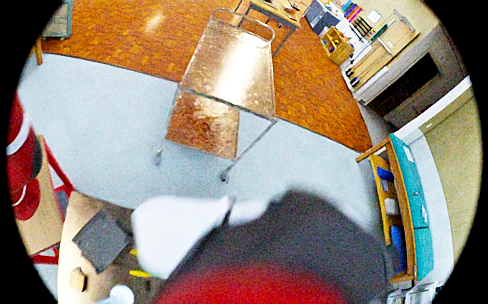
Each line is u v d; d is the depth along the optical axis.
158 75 1.904
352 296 0.057
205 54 1.187
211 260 0.068
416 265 1.457
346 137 2.973
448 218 1.657
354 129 3.246
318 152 2.459
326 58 4.336
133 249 0.491
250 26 3.355
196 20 2.713
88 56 1.598
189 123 1.528
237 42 1.418
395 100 4.533
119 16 2.063
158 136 1.627
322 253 0.056
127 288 0.422
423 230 1.701
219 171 1.742
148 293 0.447
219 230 0.096
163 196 1.433
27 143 0.249
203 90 1.037
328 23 4.806
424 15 2.155
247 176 1.844
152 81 1.841
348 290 0.057
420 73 5.733
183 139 1.445
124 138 1.476
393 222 2.212
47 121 1.158
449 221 1.632
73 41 1.564
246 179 1.825
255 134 2.116
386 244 0.059
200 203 0.196
